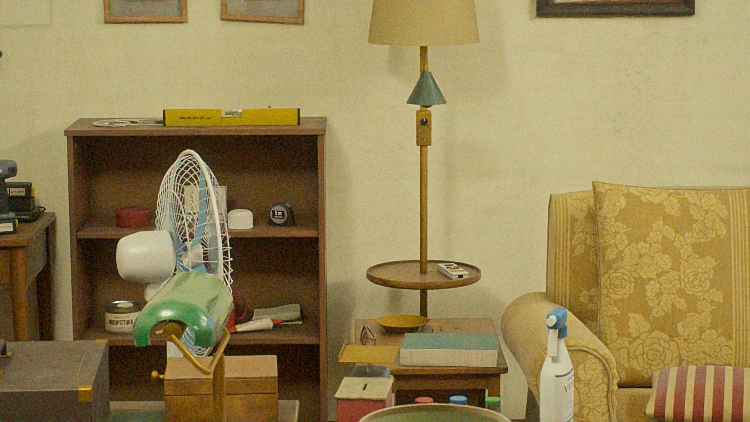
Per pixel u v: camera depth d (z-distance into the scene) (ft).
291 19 17.910
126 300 17.910
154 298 8.698
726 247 15.556
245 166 18.113
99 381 10.086
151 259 11.563
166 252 11.600
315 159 18.110
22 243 16.668
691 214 15.610
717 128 18.200
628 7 17.926
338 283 18.413
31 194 17.692
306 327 17.871
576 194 16.070
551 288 15.997
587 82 18.108
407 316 16.183
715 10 18.006
